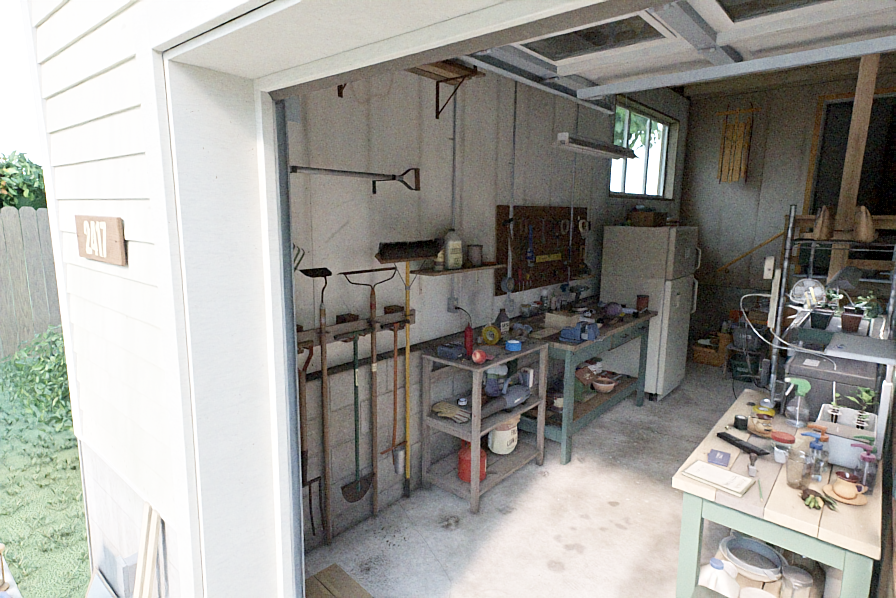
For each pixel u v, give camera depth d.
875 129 6.199
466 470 3.122
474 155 3.484
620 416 4.472
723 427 2.176
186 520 1.315
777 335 2.595
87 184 1.613
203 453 1.291
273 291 1.351
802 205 6.211
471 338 3.113
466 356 3.105
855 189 3.304
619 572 2.547
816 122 6.023
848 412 2.112
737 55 2.147
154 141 1.166
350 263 2.769
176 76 1.144
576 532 2.852
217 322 1.277
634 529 2.889
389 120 2.865
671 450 3.851
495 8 0.797
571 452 3.790
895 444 1.878
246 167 1.288
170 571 1.539
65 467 3.493
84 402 1.947
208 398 1.283
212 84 1.204
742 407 2.405
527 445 3.630
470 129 3.418
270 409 1.418
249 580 1.437
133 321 1.509
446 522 2.923
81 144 1.604
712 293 6.979
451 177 3.327
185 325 1.252
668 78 2.320
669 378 4.864
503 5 0.787
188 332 1.232
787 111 6.202
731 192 6.680
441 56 0.917
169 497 1.472
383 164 2.868
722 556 2.323
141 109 1.191
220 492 1.338
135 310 1.467
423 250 2.910
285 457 1.442
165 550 1.549
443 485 3.150
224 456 1.334
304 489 2.589
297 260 2.513
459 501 3.134
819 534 1.503
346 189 2.691
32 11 1.751
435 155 3.186
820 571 2.248
